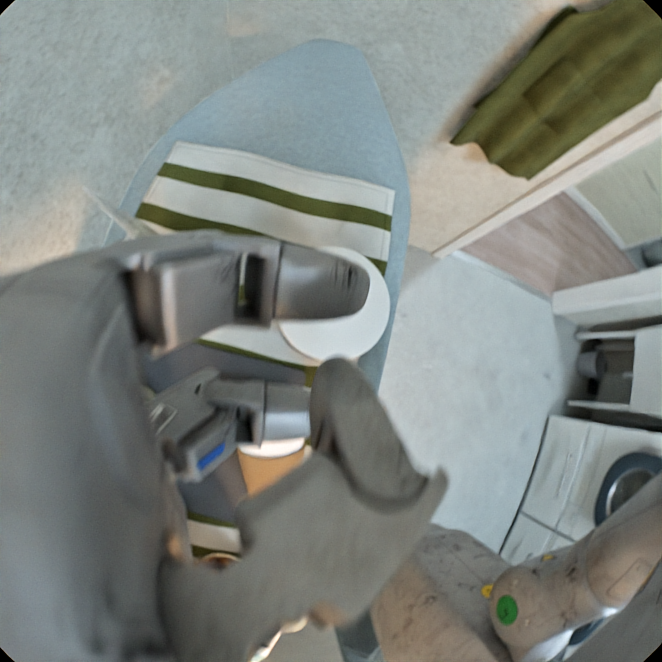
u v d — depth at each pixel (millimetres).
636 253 1992
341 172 299
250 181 278
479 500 1261
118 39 131
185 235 69
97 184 266
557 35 143
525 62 243
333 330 179
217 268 61
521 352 1368
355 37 346
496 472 1291
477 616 116
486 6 177
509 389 1334
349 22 308
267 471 200
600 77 168
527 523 1173
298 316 82
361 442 53
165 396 87
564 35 135
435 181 779
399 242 304
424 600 160
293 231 282
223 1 238
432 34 292
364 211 298
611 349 1463
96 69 140
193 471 78
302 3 266
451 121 518
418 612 152
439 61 356
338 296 82
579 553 73
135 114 267
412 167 747
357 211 297
